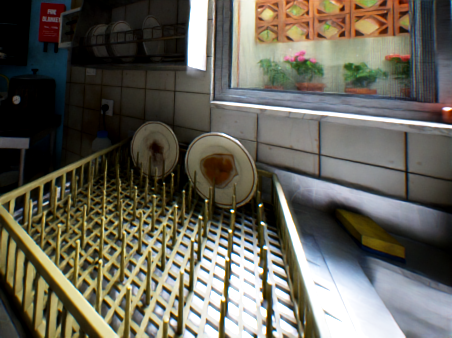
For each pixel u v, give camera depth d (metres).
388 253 0.346
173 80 0.746
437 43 0.441
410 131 0.394
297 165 0.514
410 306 0.320
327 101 0.541
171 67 0.559
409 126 0.395
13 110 0.882
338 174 0.468
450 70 0.428
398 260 0.341
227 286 0.243
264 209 0.454
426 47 0.469
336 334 0.239
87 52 0.826
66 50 1.181
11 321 0.230
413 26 0.465
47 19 1.139
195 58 0.525
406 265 0.333
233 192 0.431
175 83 0.740
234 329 0.239
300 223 0.424
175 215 0.344
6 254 0.271
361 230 0.375
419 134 0.403
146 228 0.376
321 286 0.295
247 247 0.344
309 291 0.204
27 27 1.143
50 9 1.143
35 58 1.163
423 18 0.474
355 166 0.453
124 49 0.755
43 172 1.047
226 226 0.410
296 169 0.514
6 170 0.939
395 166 0.418
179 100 0.726
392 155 0.422
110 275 0.284
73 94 1.118
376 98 0.492
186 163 0.530
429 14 0.453
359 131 0.452
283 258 0.323
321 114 0.474
